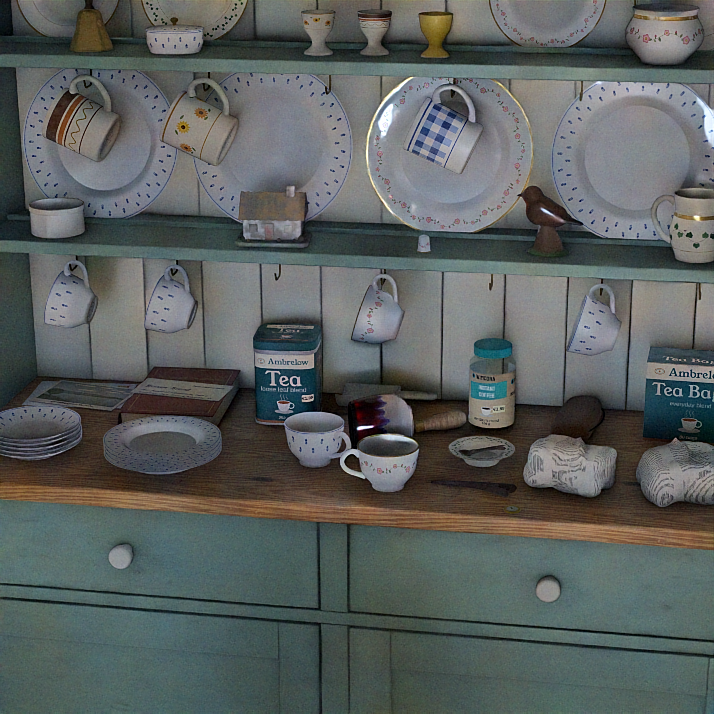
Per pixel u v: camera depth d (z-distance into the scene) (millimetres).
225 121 2368
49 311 2494
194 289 2656
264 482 2324
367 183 2547
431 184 2499
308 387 2516
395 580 2301
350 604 2326
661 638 2259
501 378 2463
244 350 2674
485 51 2375
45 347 2737
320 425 2420
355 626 2343
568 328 2564
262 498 2271
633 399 2582
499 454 2397
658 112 2425
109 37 2540
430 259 2364
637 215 2443
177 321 2474
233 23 2460
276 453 2428
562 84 2445
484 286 2567
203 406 2521
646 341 2548
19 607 2427
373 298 2414
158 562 2360
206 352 2687
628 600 2247
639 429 2514
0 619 2440
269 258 2407
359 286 2604
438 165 2493
